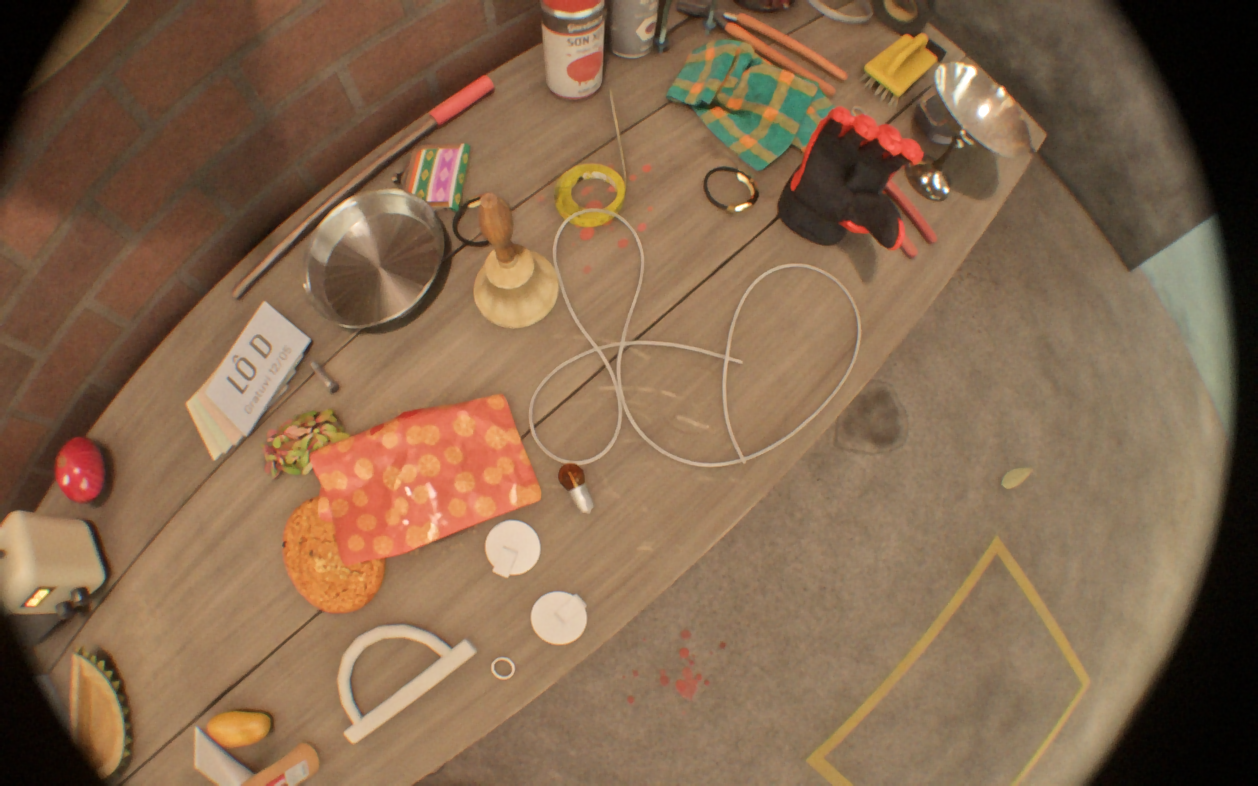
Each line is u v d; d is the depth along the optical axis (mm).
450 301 547
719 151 598
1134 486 1257
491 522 494
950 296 1412
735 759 1096
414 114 639
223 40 359
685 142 600
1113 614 1144
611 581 481
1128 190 1285
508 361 531
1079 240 1496
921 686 1131
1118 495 1251
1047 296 1426
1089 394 1341
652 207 576
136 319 507
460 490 469
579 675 1156
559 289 551
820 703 1131
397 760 428
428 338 536
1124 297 1444
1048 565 1203
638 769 1092
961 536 1235
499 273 492
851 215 479
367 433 481
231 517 485
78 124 289
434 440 479
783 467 509
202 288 573
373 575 469
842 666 1156
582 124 606
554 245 557
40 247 328
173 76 344
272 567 474
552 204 576
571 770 1090
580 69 562
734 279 557
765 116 593
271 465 495
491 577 481
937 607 1187
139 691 420
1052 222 1508
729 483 505
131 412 511
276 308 545
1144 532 1212
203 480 495
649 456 511
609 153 594
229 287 552
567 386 526
